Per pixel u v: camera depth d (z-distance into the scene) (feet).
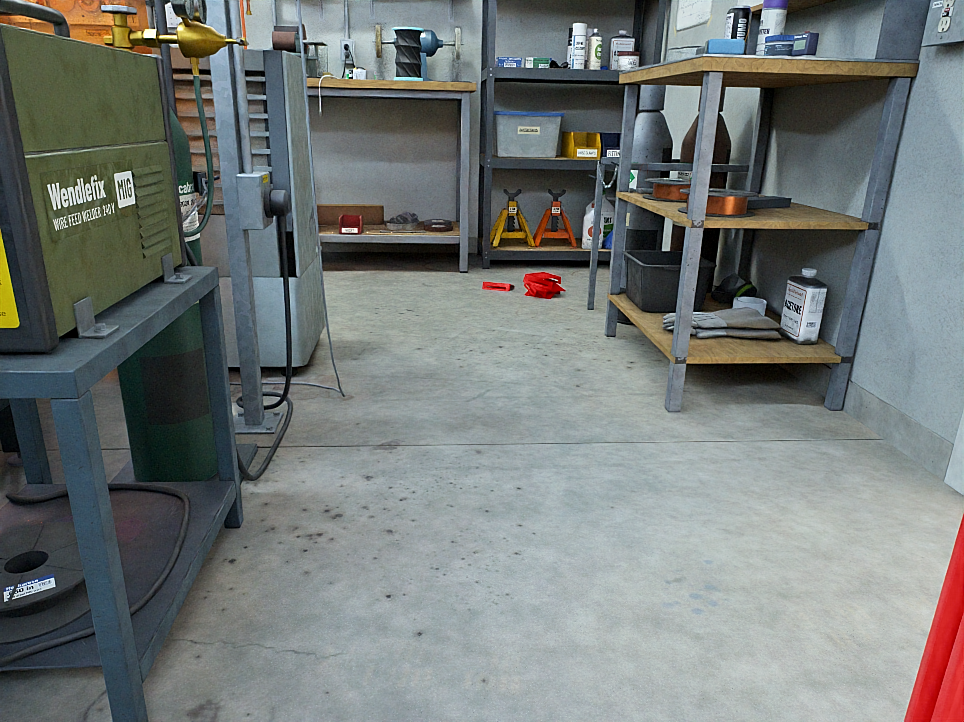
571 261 12.784
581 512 4.632
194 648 3.383
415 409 6.191
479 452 5.426
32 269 2.325
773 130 7.682
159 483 4.193
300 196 6.499
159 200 3.410
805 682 3.264
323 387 6.611
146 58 3.298
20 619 3.035
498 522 4.495
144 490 4.112
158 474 4.578
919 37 5.333
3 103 2.160
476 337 8.251
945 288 5.147
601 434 5.786
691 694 3.181
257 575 3.926
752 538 4.387
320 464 5.183
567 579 3.954
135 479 4.781
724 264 8.955
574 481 5.026
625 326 8.833
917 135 5.434
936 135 5.232
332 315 9.010
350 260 12.414
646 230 8.462
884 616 3.717
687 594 3.853
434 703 3.099
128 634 2.724
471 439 5.641
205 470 4.715
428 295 10.126
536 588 3.873
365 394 6.496
